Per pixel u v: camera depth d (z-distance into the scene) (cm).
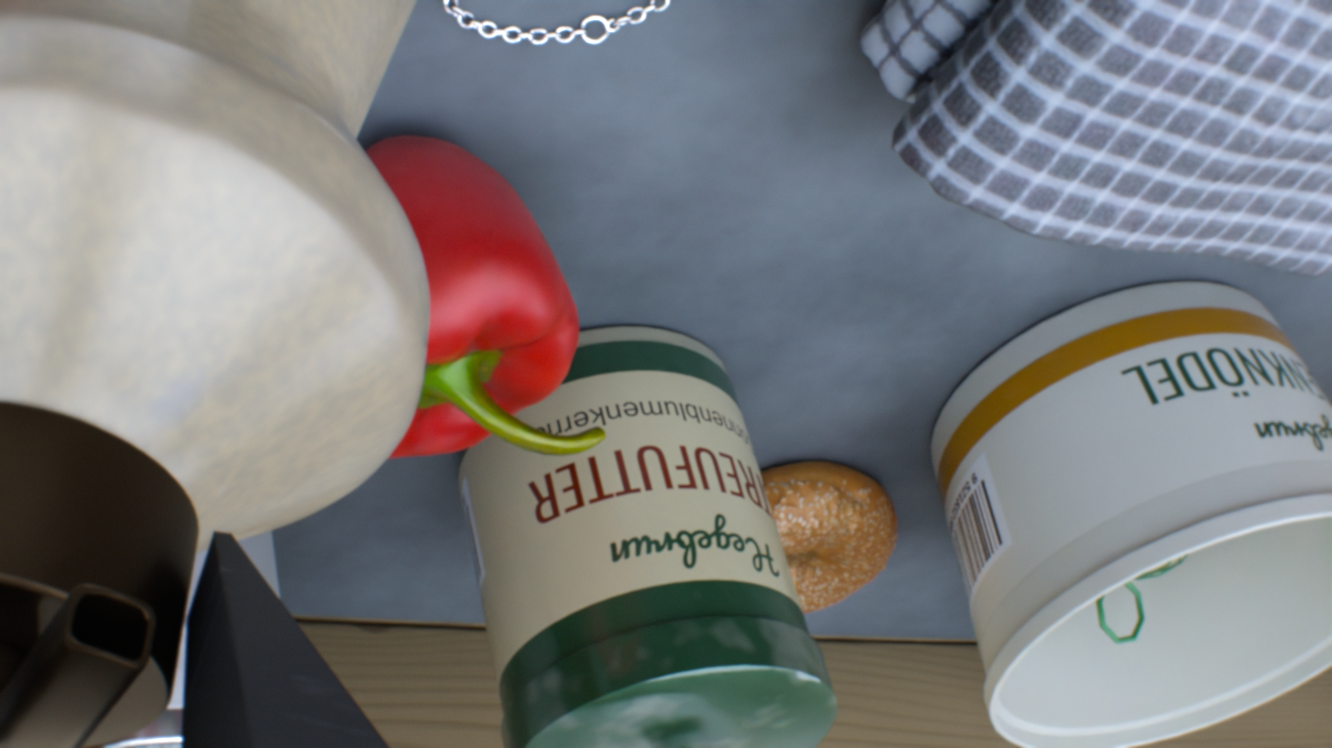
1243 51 42.4
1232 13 41.3
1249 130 44.9
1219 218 48.5
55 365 13.9
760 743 53.8
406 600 67.6
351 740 12.5
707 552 52.1
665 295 56.3
